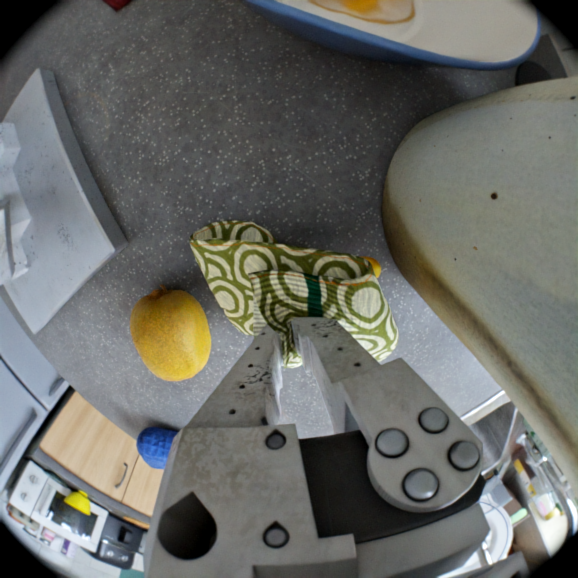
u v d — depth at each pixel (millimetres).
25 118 68
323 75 94
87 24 57
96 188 110
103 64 77
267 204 124
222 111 102
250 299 127
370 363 69
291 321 103
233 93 98
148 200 120
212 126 105
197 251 119
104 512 590
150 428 191
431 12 61
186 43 81
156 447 176
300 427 207
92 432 726
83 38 62
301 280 99
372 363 69
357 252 137
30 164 83
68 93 81
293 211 126
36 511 313
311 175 118
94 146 101
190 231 129
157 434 186
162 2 63
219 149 111
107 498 563
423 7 61
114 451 766
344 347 79
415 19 68
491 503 328
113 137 101
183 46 81
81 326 156
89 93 85
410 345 168
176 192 119
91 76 79
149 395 189
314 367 91
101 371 178
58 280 119
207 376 176
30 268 114
